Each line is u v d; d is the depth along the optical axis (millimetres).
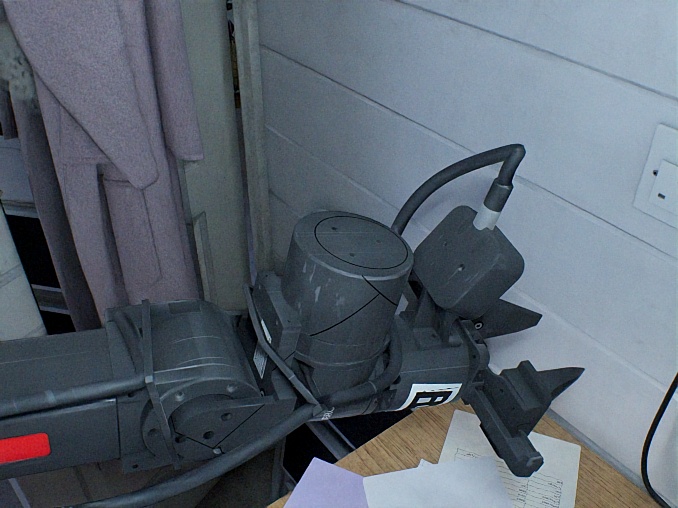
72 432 283
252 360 341
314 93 952
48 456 286
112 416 287
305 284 302
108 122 754
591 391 717
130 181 821
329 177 1005
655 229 578
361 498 658
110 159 791
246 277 1380
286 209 1166
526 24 609
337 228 323
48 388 278
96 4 682
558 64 597
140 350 285
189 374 291
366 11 790
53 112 775
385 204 912
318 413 301
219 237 1246
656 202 558
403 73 778
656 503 652
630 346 650
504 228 736
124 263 935
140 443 308
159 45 789
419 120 786
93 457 298
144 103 810
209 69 1063
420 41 734
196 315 327
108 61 720
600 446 737
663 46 510
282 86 1018
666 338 611
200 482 261
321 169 1016
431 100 756
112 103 745
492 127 694
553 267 697
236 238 1298
